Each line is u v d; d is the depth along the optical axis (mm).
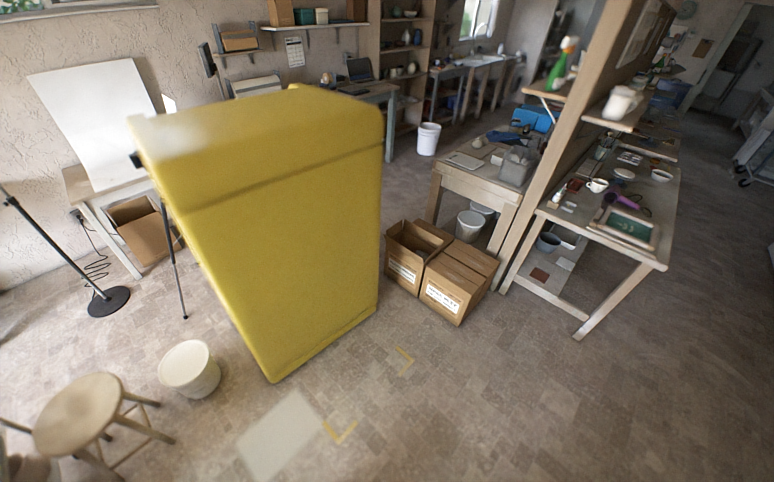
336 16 2848
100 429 980
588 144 2045
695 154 4182
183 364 1394
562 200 1568
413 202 2930
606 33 1005
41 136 1769
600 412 1458
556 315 1918
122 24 1787
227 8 2166
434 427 1412
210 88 2375
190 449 1321
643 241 1290
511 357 1692
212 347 1715
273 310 1227
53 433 961
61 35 1609
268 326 1260
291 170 927
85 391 1075
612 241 1345
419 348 1732
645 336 1796
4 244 1878
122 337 1749
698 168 3792
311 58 2892
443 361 1672
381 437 1378
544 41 5098
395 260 1985
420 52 3709
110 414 1018
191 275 2148
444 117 4641
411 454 1326
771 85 5023
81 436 960
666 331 1823
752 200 3183
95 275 2127
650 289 2098
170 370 1370
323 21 2574
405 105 3824
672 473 1245
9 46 1473
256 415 1442
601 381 1581
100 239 2323
